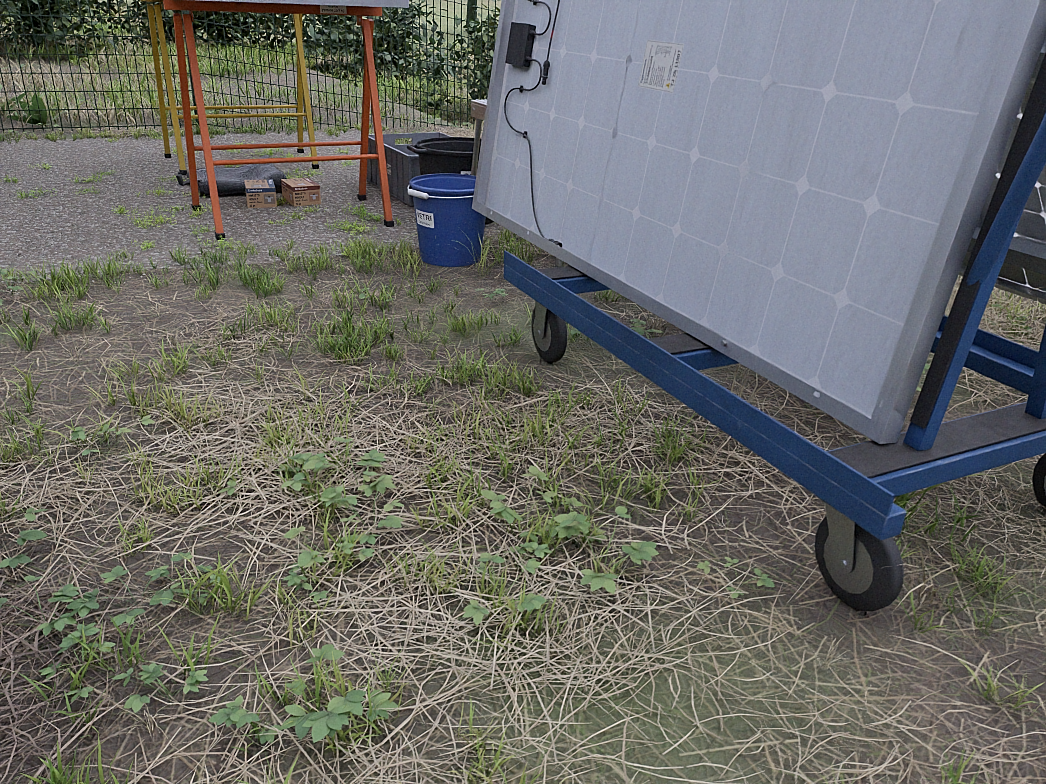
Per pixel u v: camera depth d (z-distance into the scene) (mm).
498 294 2630
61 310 2355
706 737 1063
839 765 1042
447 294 2611
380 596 1298
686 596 1327
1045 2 1079
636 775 1017
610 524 1501
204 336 2223
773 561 1420
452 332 2320
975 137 1154
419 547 1398
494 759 952
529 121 2362
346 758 1011
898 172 1307
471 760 1027
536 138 2329
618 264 1992
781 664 1198
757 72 1571
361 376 1996
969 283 1209
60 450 1660
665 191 1826
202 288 2486
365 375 1940
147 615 1239
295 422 1734
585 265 2050
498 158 2541
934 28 1246
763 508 1569
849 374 1401
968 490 1658
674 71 1787
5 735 1033
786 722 1095
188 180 3883
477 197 2594
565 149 2193
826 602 1327
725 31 1645
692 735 1076
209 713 1069
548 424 1746
